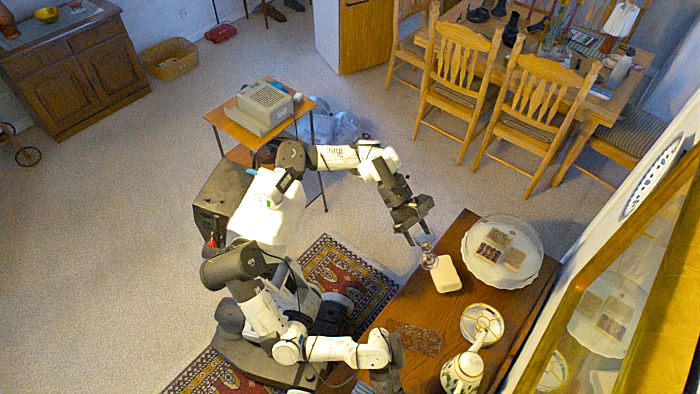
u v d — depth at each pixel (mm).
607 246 826
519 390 798
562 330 816
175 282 2558
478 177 3146
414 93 3761
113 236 2754
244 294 1149
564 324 833
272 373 2070
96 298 2482
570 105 2551
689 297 397
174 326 2386
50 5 3091
